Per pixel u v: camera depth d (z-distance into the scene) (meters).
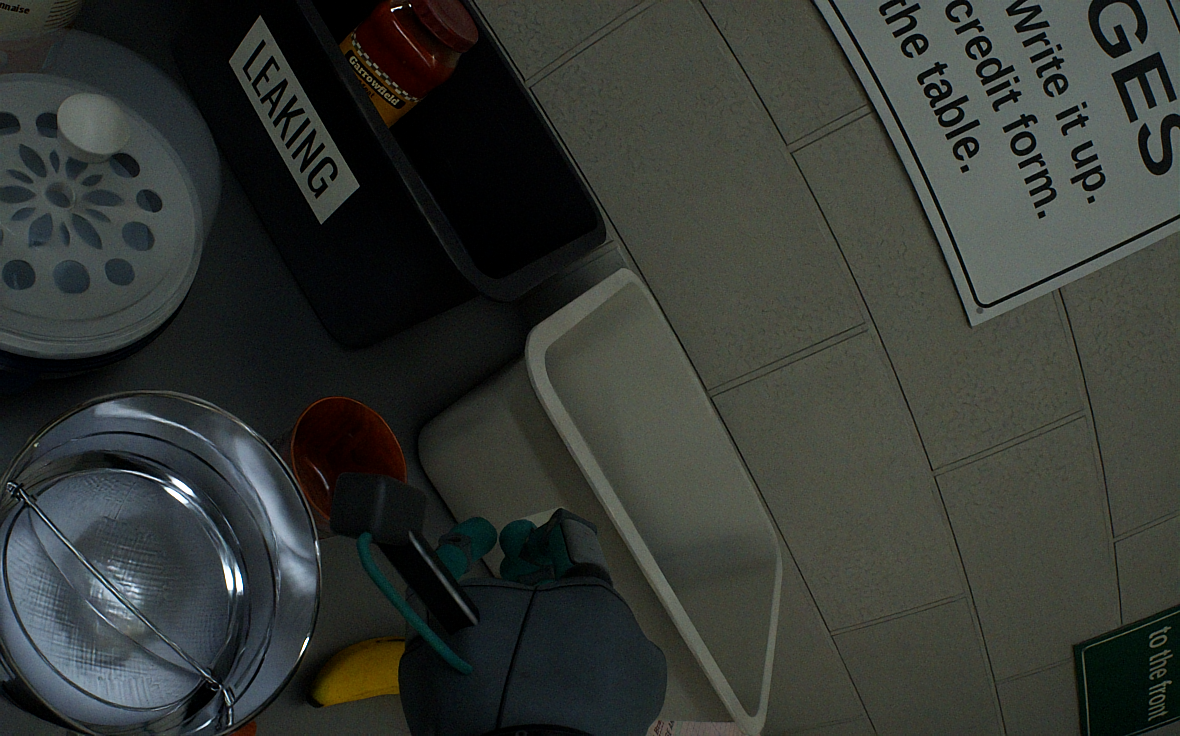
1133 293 0.470
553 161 0.579
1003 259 0.511
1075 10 0.390
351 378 0.444
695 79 0.555
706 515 0.669
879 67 0.486
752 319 0.634
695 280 0.639
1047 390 0.543
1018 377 0.551
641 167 0.610
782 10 0.499
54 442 0.161
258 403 0.366
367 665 0.321
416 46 0.412
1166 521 0.530
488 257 0.630
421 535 0.170
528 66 0.604
